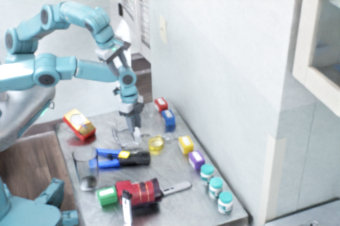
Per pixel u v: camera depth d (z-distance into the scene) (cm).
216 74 176.5
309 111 144.7
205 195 178.2
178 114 218.5
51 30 192.2
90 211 172.7
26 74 174.0
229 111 172.8
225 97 173.5
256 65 146.9
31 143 340.6
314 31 116.3
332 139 155.4
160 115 218.0
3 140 188.8
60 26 184.0
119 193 166.3
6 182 309.8
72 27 314.8
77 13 167.1
